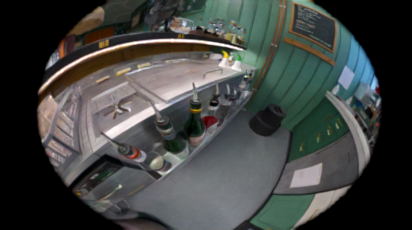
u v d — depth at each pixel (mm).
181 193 485
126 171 197
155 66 533
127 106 267
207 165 757
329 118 449
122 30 1326
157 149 301
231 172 709
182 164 304
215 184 599
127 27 1357
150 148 268
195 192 513
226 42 534
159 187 493
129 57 463
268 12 331
